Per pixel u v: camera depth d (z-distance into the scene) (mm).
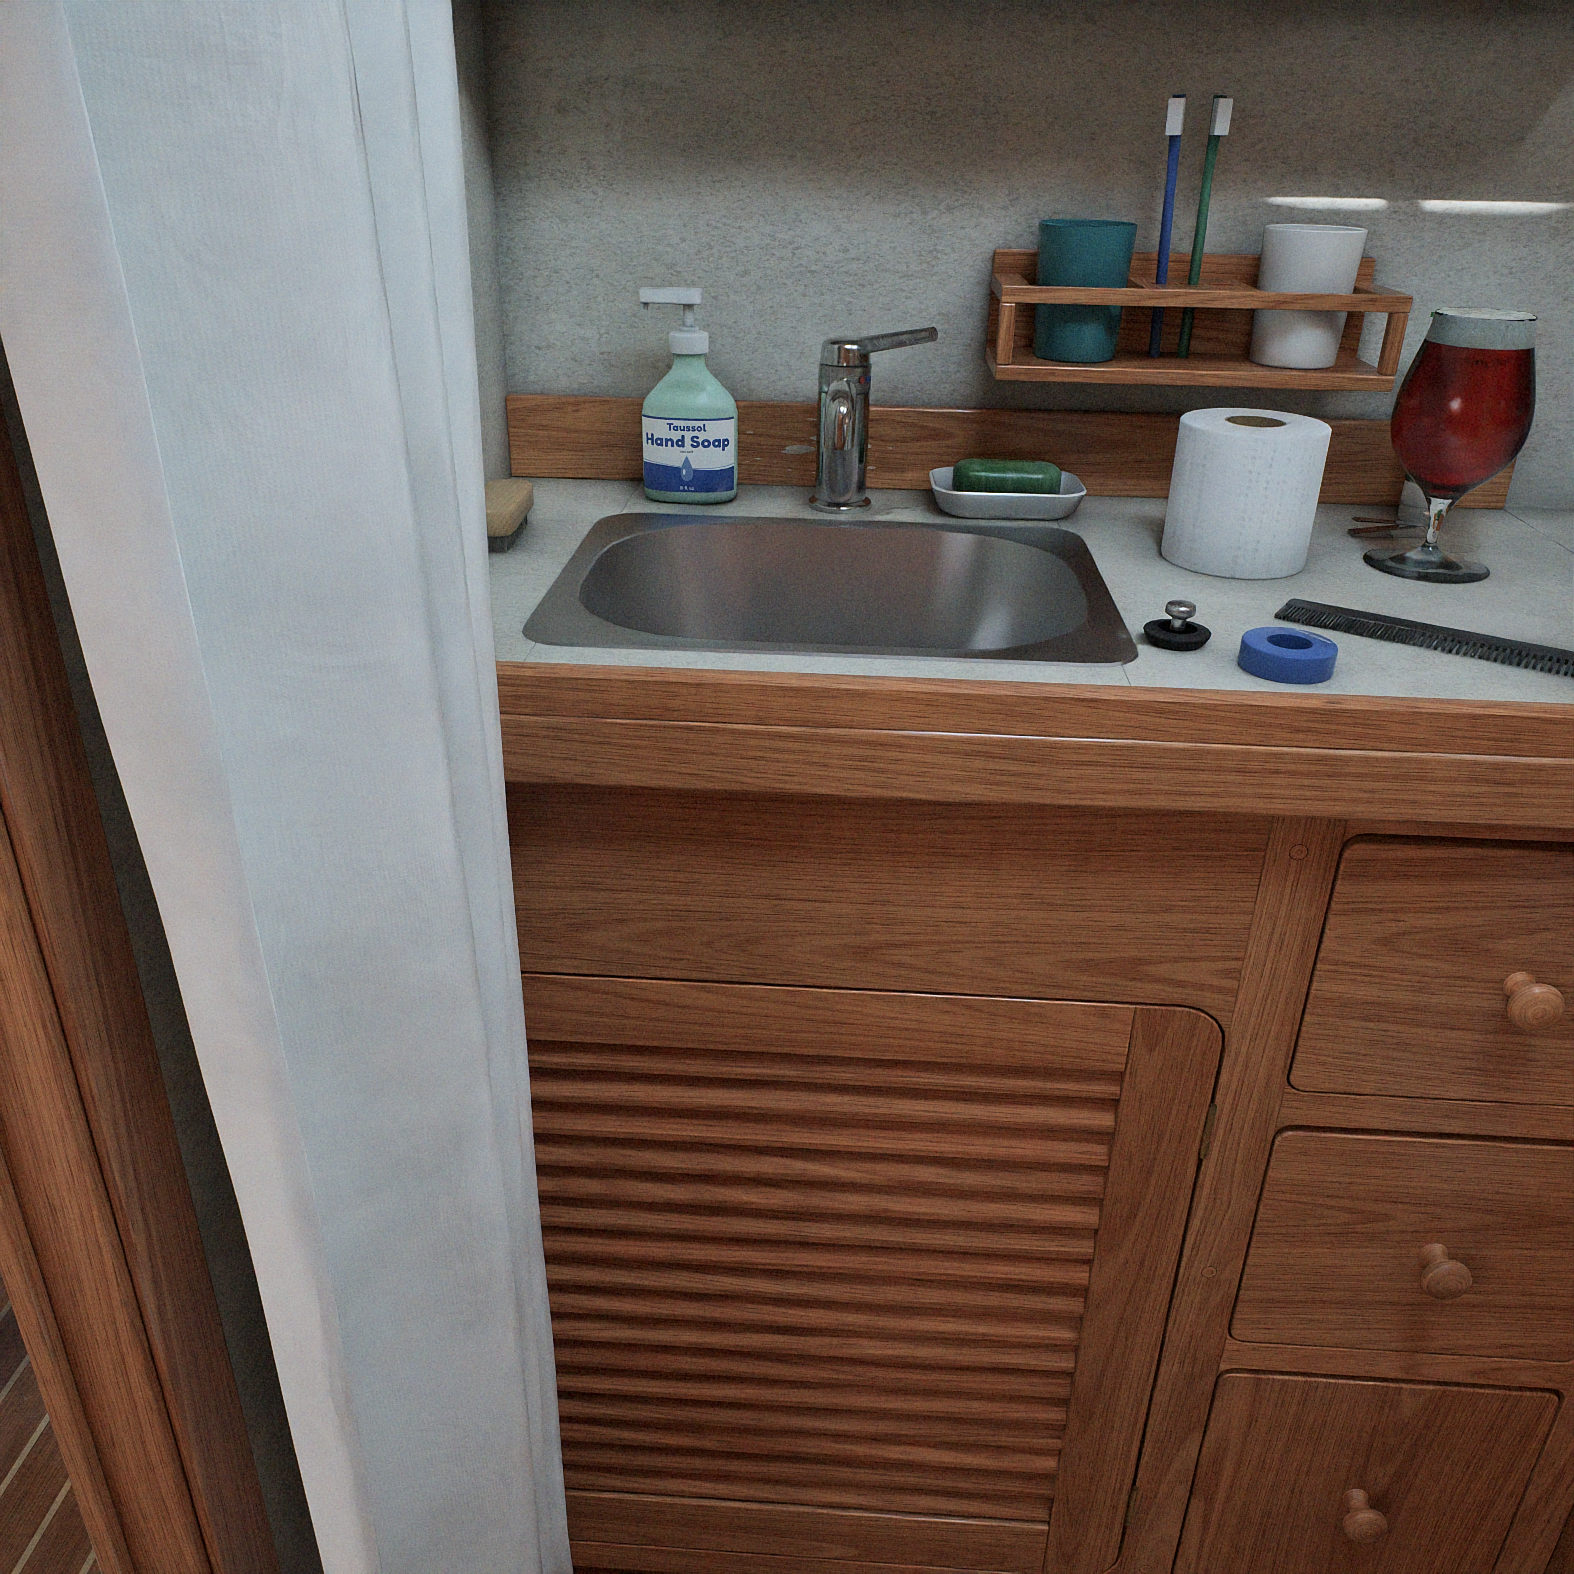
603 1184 890
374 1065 590
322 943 549
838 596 1054
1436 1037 788
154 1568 668
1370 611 884
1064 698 681
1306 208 1046
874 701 688
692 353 1051
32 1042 521
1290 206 1046
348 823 533
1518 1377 906
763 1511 1019
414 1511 704
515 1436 734
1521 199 1034
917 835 750
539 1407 809
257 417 455
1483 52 992
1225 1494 977
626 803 753
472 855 622
